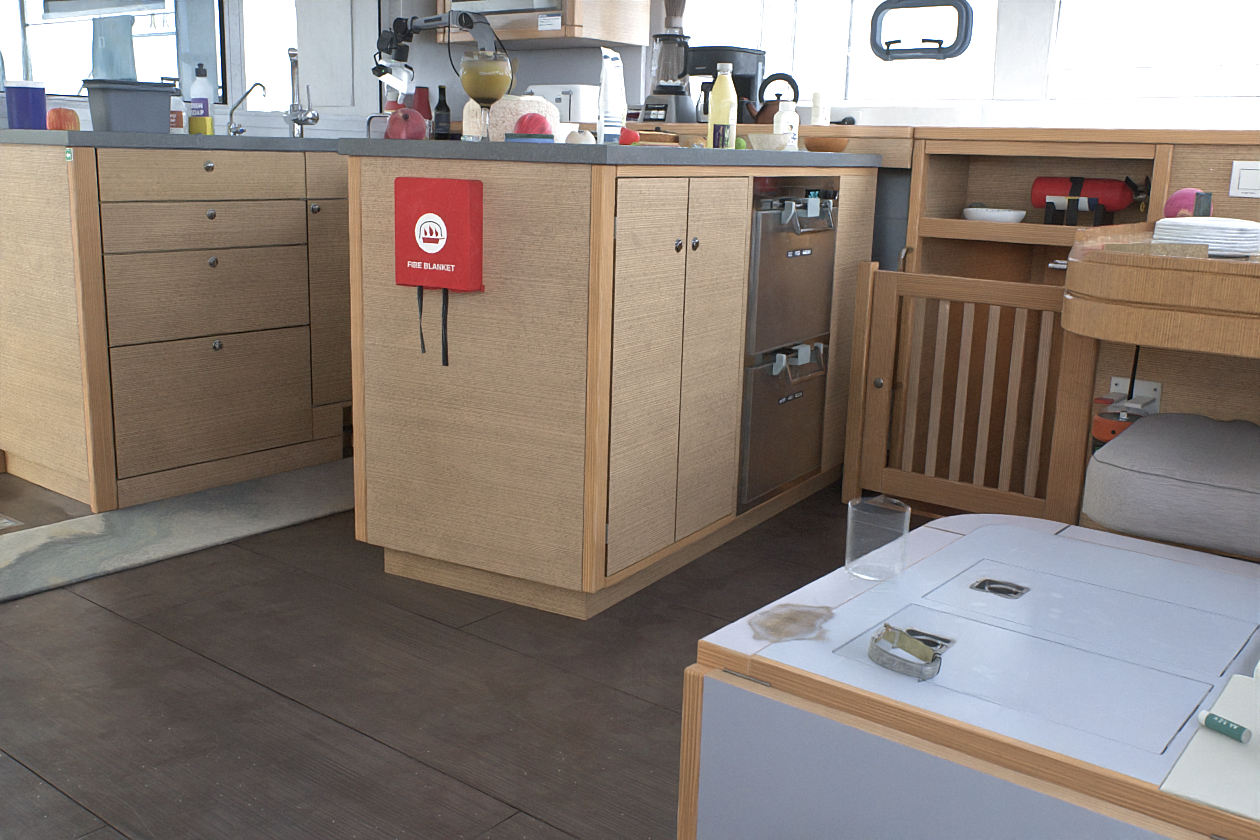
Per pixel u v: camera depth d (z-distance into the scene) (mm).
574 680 2143
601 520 2329
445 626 2367
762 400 2857
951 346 3609
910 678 1267
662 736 1947
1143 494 1811
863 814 1216
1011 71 3475
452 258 2306
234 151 3142
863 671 1281
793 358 2940
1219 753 1120
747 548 2888
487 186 2295
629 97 4310
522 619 2413
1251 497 1732
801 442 3098
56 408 3054
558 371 2291
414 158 2366
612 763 1857
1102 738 1147
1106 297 1792
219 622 2355
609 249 2219
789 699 1264
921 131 3238
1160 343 1742
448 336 2403
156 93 3046
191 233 3082
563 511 2342
